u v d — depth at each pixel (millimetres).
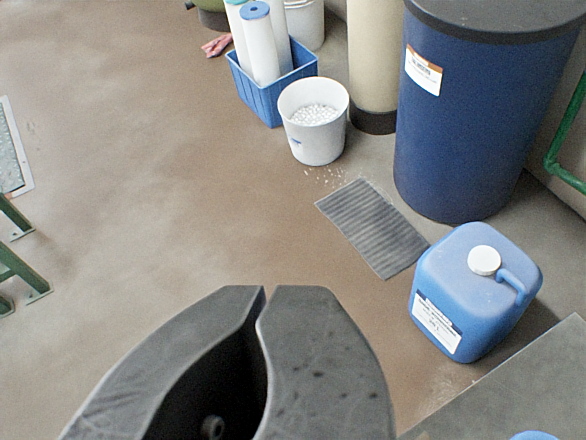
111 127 2234
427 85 1287
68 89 2441
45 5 2969
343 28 2464
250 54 1866
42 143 2228
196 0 2421
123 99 2341
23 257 1862
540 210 1718
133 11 2796
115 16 2789
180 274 1738
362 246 1712
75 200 2000
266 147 2046
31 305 1734
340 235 1755
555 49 1122
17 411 1515
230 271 1722
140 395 98
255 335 135
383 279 1630
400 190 1764
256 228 1815
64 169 2113
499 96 1212
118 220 1913
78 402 1511
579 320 600
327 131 1778
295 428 87
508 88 1190
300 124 1739
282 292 138
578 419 536
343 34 2435
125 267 1782
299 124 1740
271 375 100
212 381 115
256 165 1995
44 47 2693
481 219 1725
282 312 126
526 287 1157
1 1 3075
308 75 2004
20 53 2690
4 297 1767
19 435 1470
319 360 104
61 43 2695
